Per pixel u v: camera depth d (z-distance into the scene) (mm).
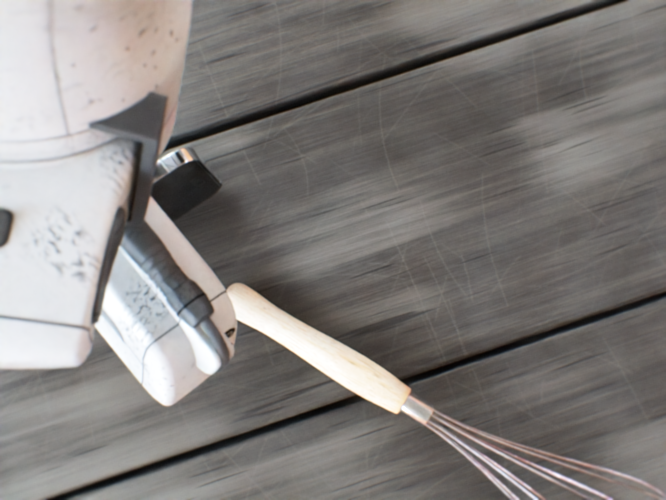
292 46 391
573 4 392
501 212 380
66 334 152
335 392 370
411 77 389
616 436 367
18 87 128
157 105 153
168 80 161
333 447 367
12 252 149
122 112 149
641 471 365
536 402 369
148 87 151
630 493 363
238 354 373
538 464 365
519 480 353
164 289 199
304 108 387
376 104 387
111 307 210
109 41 130
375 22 392
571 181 382
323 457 367
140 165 159
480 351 373
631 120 385
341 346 352
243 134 386
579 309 374
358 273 377
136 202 177
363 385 344
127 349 238
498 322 374
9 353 149
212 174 346
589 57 389
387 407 346
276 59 390
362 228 380
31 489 366
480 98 387
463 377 371
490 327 373
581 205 380
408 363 372
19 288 149
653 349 371
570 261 377
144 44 141
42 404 371
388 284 376
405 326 374
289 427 369
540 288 375
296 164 384
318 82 389
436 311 375
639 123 385
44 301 151
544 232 379
